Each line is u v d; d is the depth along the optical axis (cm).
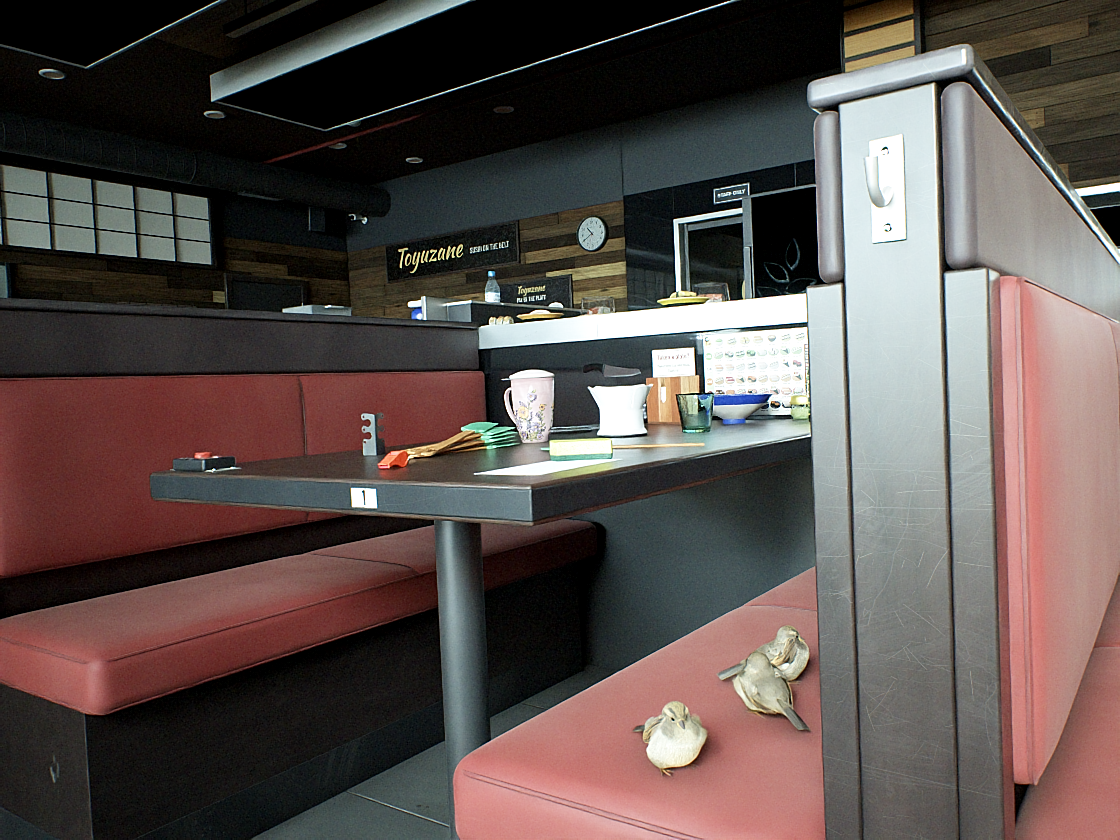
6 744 164.7
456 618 141.9
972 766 63.0
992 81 66.2
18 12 410.9
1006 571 64.3
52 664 148.7
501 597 234.1
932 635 64.1
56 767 153.3
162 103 628.9
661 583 252.8
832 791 69.1
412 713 207.1
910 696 65.2
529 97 651.9
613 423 179.5
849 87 65.1
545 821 88.1
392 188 878.5
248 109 561.0
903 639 65.3
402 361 256.7
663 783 85.9
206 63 558.9
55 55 462.5
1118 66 431.8
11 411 168.9
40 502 172.5
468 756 96.6
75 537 178.0
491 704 229.9
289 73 502.9
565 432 202.7
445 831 171.1
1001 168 69.8
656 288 711.0
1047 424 65.8
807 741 93.5
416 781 193.5
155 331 196.0
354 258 917.3
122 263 729.2
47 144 619.3
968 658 62.7
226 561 211.8
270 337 220.3
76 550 178.4
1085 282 121.5
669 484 123.0
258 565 209.5
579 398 265.6
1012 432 64.4
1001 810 62.0
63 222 686.6
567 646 257.8
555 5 429.6
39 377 178.3
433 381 262.5
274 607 170.4
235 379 209.1
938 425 63.0
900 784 66.0
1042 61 450.5
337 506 116.6
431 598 202.9
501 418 283.7
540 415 172.7
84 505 179.4
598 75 612.4
